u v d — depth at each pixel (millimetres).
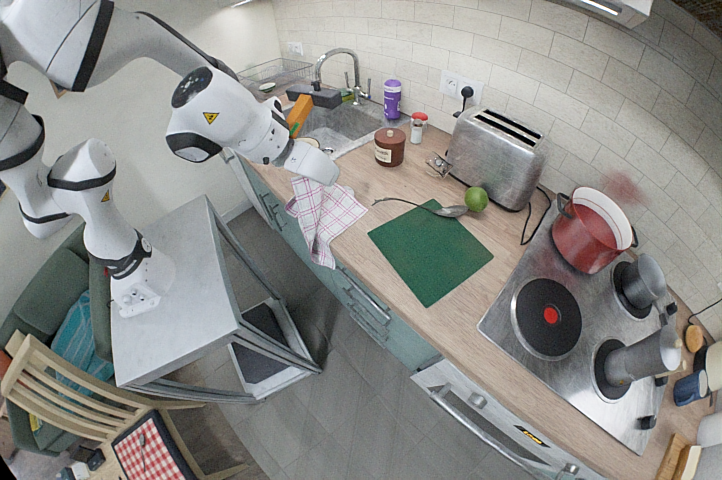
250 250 1635
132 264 378
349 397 1064
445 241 556
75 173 216
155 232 588
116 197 1025
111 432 426
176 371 1072
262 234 1722
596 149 480
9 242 401
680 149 272
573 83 436
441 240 558
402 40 734
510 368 373
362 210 624
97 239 294
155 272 442
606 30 285
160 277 455
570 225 462
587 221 498
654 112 296
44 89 372
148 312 433
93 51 108
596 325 390
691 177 267
